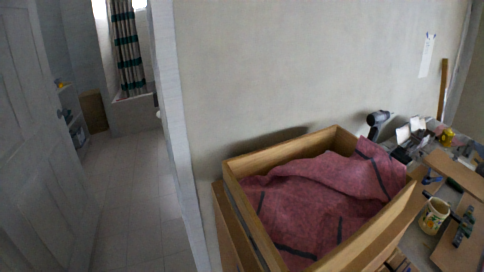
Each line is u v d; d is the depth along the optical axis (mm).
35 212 764
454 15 1064
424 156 923
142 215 1630
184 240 1443
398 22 785
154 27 435
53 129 1076
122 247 1349
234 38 537
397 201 400
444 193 676
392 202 394
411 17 817
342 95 799
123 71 2684
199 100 569
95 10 2110
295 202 498
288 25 582
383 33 767
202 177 677
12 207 607
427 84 1191
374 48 777
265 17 545
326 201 485
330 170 552
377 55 803
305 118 760
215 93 580
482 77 1588
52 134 1057
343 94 799
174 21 450
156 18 429
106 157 2373
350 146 672
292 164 630
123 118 2741
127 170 2155
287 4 553
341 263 363
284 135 749
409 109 1170
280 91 665
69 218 1085
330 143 743
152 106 2860
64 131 1225
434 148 979
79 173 1369
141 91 2803
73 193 1217
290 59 632
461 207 552
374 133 867
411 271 1002
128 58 2563
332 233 433
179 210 1694
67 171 1190
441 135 1005
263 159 620
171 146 574
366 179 508
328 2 600
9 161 637
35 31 900
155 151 2477
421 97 1211
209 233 803
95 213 1512
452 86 1950
